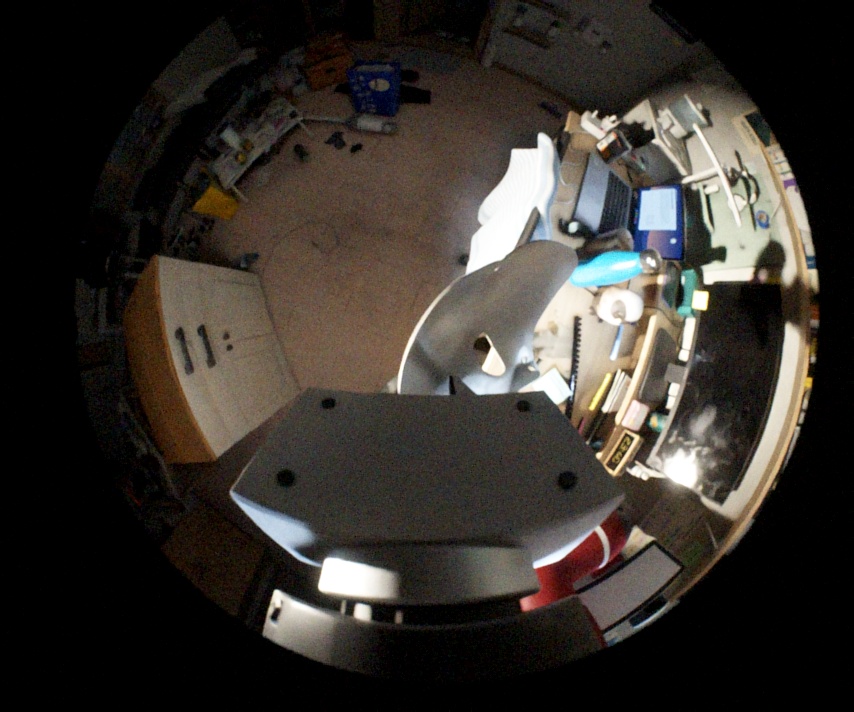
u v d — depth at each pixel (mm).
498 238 551
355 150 1139
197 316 544
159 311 337
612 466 437
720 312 301
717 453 177
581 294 559
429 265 1234
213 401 503
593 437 548
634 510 358
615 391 557
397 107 1135
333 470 52
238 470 1057
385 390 132
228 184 800
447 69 1206
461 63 1223
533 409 87
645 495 371
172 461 315
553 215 545
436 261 1238
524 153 445
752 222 197
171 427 334
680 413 345
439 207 1233
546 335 547
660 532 218
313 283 1154
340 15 937
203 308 590
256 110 713
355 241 1180
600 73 842
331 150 1136
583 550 192
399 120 1185
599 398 563
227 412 553
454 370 167
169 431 329
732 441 149
